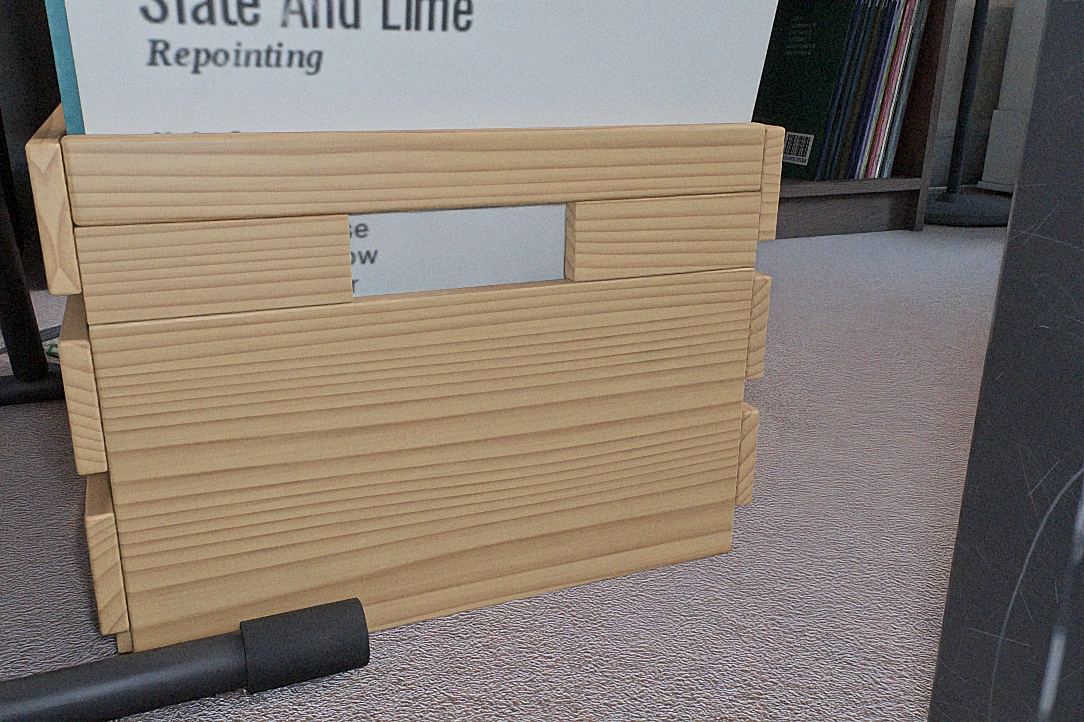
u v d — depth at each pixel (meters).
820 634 0.489
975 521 0.282
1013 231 0.258
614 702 0.436
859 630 0.493
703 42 0.464
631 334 0.494
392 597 0.483
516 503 0.496
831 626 0.496
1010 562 0.272
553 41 0.434
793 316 1.069
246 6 0.378
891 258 1.374
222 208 0.396
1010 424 0.266
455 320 0.452
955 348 0.962
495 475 0.486
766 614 0.505
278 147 0.398
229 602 0.449
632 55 0.453
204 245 0.398
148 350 0.401
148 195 0.384
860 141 1.518
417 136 0.420
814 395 0.826
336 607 0.444
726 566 0.551
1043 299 0.252
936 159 2.063
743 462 0.550
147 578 0.430
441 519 0.481
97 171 0.374
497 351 0.466
